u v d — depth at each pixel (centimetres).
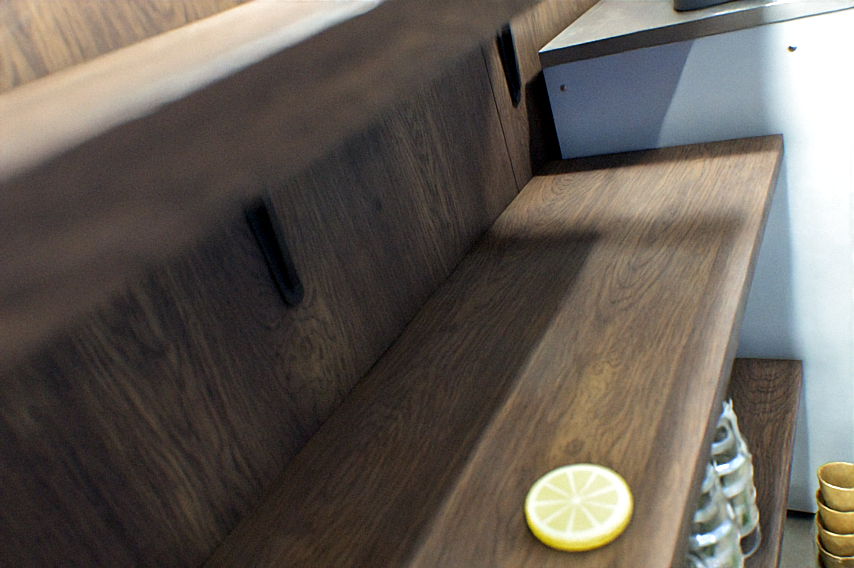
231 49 14.9
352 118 15.6
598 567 37.9
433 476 48.0
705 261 61.6
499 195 84.6
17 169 9.6
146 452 43.9
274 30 16.1
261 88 13.3
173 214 11.6
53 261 9.9
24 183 9.6
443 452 49.9
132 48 37.4
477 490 45.7
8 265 9.4
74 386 40.1
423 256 70.5
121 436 42.5
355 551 44.2
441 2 18.8
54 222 10.0
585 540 38.7
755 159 76.8
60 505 39.3
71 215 10.2
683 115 85.7
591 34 89.3
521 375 55.1
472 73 79.6
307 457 54.1
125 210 10.9
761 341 96.3
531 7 23.6
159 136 11.4
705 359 50.2
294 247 55.2
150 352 44.3
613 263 66.2
